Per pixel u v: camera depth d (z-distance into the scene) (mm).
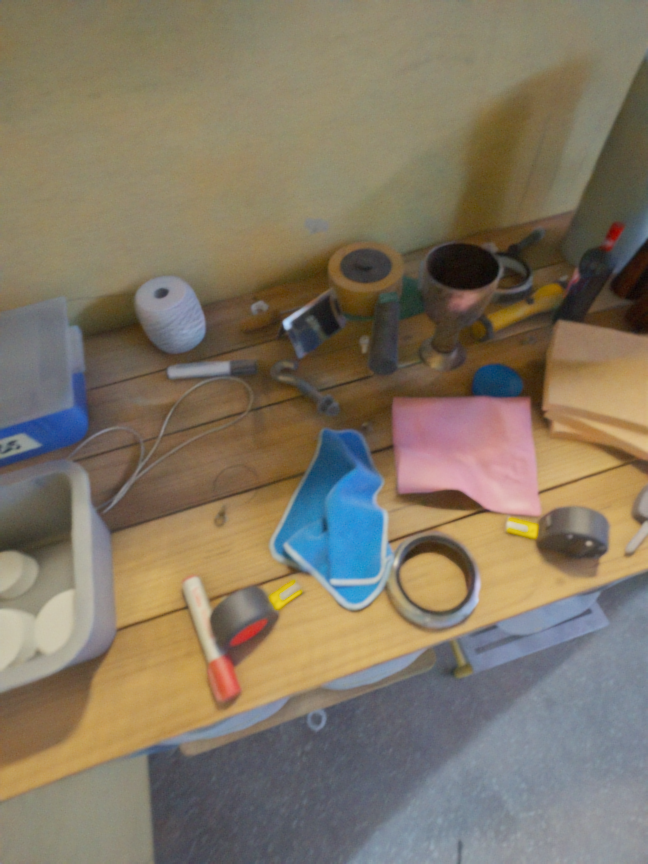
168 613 496
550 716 1100
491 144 658
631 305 653
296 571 507
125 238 613
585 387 549
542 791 1031
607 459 549
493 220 771
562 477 540
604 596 1230
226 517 538
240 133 550
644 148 564
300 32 489
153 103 502
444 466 526
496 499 528
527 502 520
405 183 668
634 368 559
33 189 535
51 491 481
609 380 553
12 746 437
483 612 470
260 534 528
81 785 841
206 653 452
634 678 1130
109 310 695
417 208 708
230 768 1088
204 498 556
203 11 455
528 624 838
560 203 784
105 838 870
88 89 477
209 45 476
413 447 568
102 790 899
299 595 490
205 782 1077
